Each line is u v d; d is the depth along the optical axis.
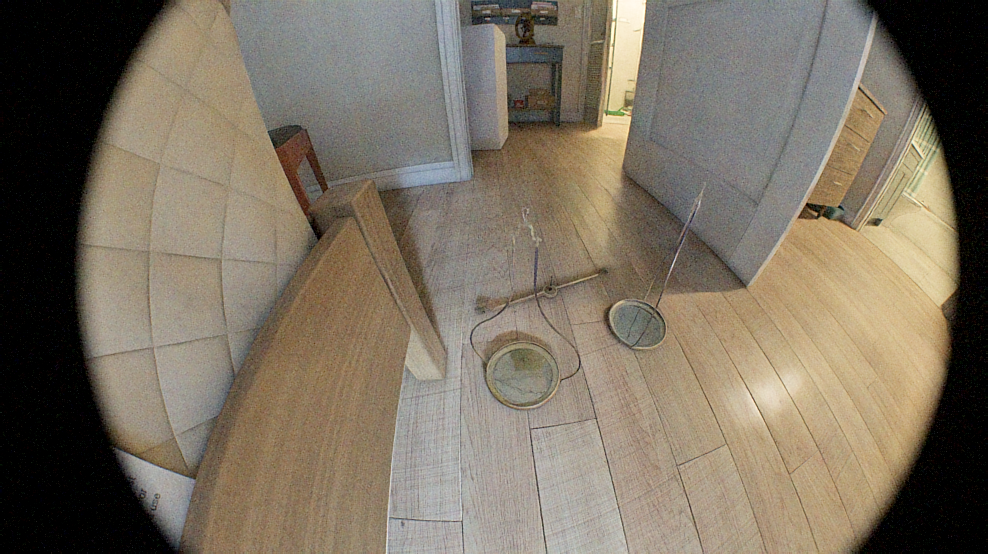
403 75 0.843
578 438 0.384
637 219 0.922
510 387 0.462
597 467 0.344
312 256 0.163
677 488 0.296
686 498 0.280
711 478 0.294
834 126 0.271
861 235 0.946
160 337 0.050
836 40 0.182
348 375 0.175
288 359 0.114
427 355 0.399
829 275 0.653
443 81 0.879
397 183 1.173
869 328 0.432
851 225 1.015
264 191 0.127
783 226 0.472
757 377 0.419
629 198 1.060
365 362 0.206
